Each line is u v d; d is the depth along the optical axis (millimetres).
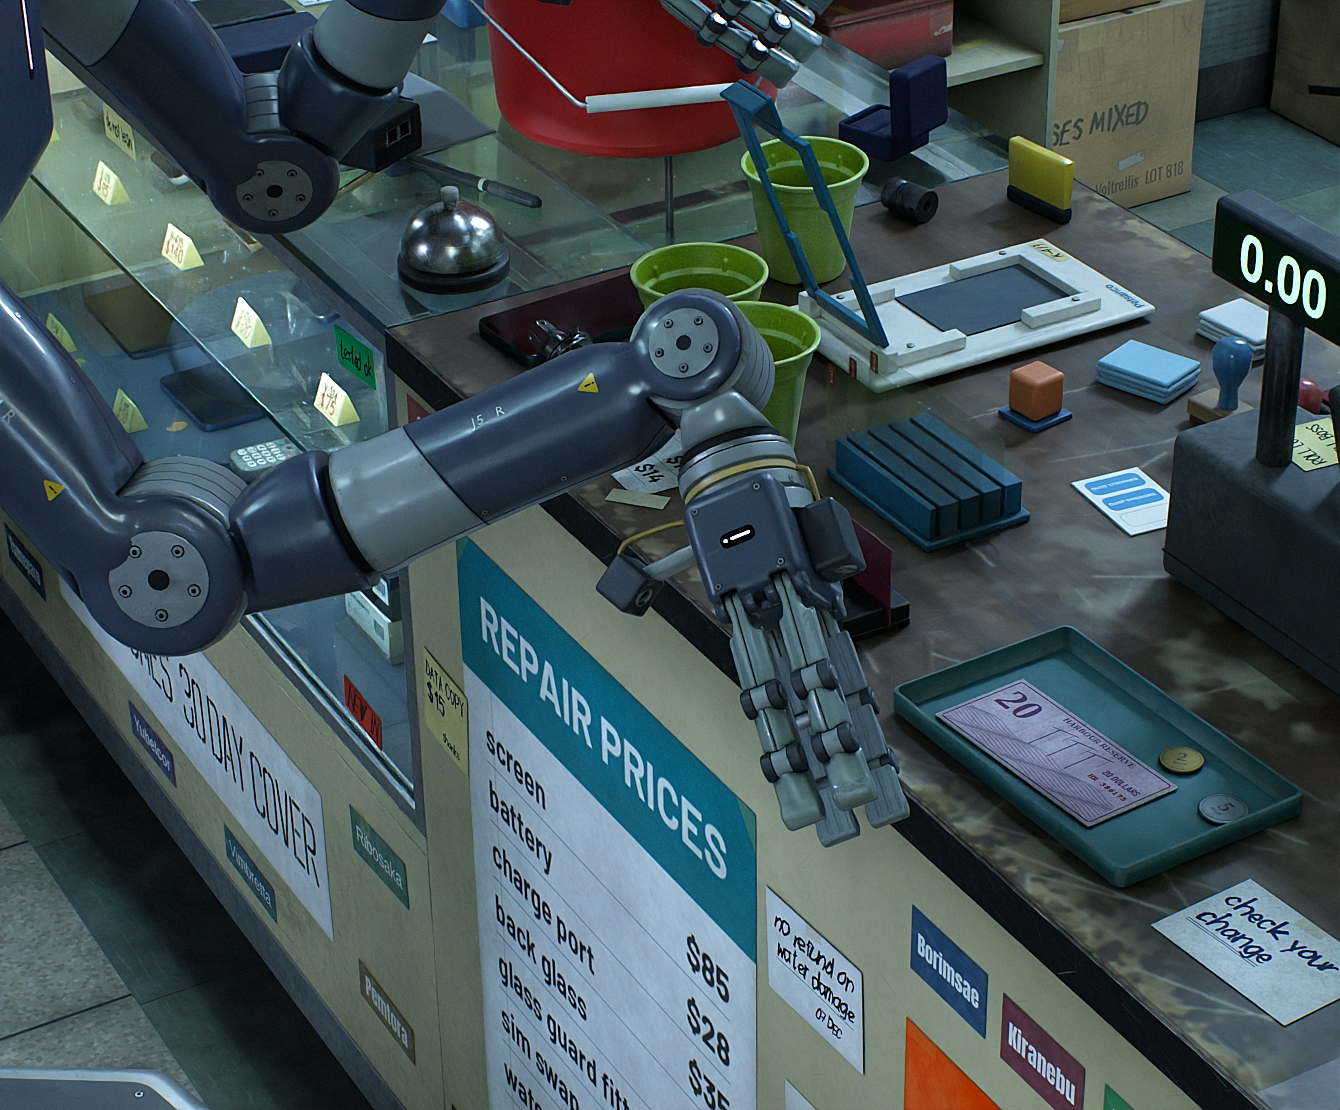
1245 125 4890
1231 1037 1535
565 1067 2324
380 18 2138
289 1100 2911
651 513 1996
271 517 1655
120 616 1669
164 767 3102
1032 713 1778
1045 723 1769
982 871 1668
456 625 2281
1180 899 1632
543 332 2204
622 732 2061
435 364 2183
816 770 1607
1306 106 4856
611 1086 2251
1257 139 4841
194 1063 2960
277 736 2742
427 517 1653
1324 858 1662
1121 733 1763
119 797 3345
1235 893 1635
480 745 2302
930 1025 1782
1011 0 4079
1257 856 1664
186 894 3193
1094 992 1597
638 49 2425
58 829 3296
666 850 2049
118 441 1688
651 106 2437
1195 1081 1534
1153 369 2122
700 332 1619
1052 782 1718
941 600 1897
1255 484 1814
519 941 2339
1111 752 1743
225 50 2192
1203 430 1869
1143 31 4486
